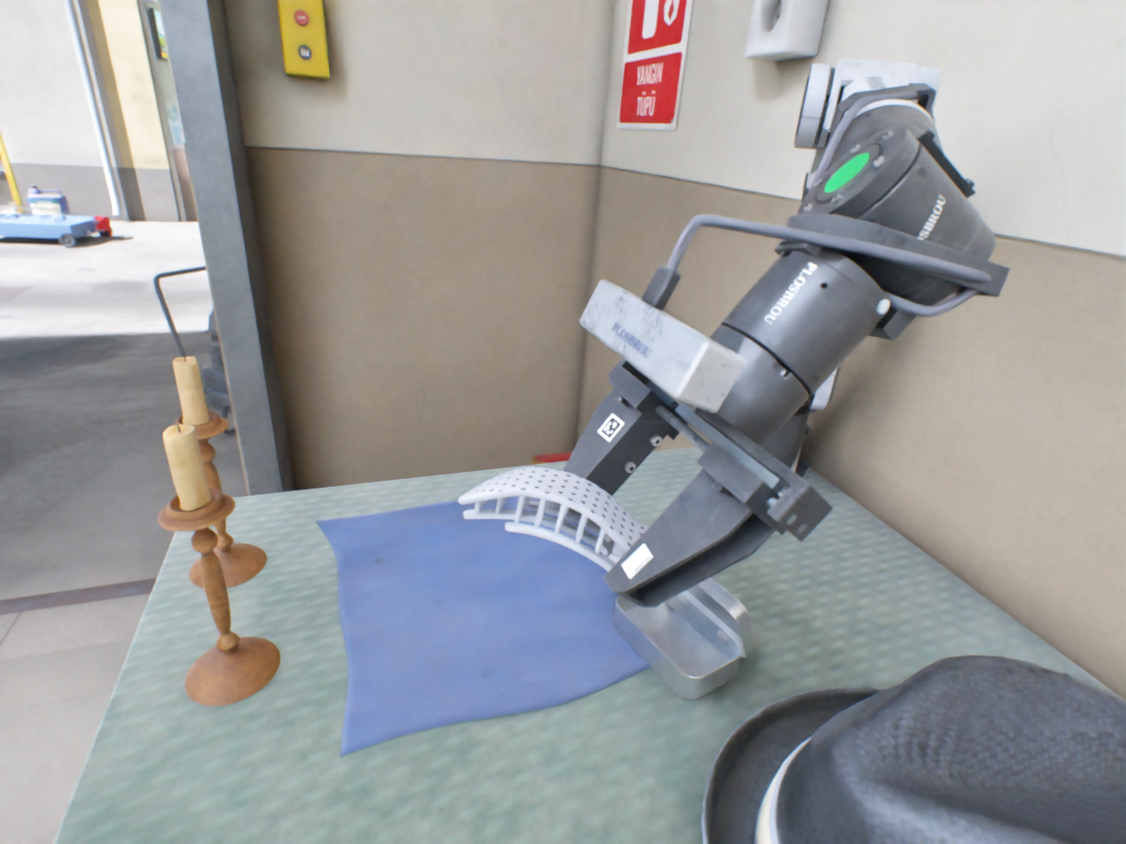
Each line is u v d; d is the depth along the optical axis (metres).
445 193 1.234
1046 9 0.472
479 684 0.423
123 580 1.603
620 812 0.350
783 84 0.755
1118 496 0.452
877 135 0.289
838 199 0.274
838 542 0.607
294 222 1.169
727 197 0.883
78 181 6.249
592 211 1.348
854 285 0.270
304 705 0.400
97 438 2.271
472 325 1.372
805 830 0.289
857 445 0.687
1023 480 0.516
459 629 0.468
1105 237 0.447
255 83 1.058
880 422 0.654
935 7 0.558
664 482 0.692
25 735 1.197
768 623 0.497
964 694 0.297
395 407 1.397
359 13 1.063
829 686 0.442
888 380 0.640
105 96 6.032
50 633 1.430
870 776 0.262
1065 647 0.495
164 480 2.045
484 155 1.227
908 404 0.619
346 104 1.114
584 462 0.337
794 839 0.297
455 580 0.519
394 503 0.620
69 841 0.318
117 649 1.400
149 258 5.010
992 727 0.292
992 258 0.526
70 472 2.052
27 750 1.170
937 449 0.591
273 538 0.556
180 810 0.336
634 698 0.422
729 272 0.893
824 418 0.733
